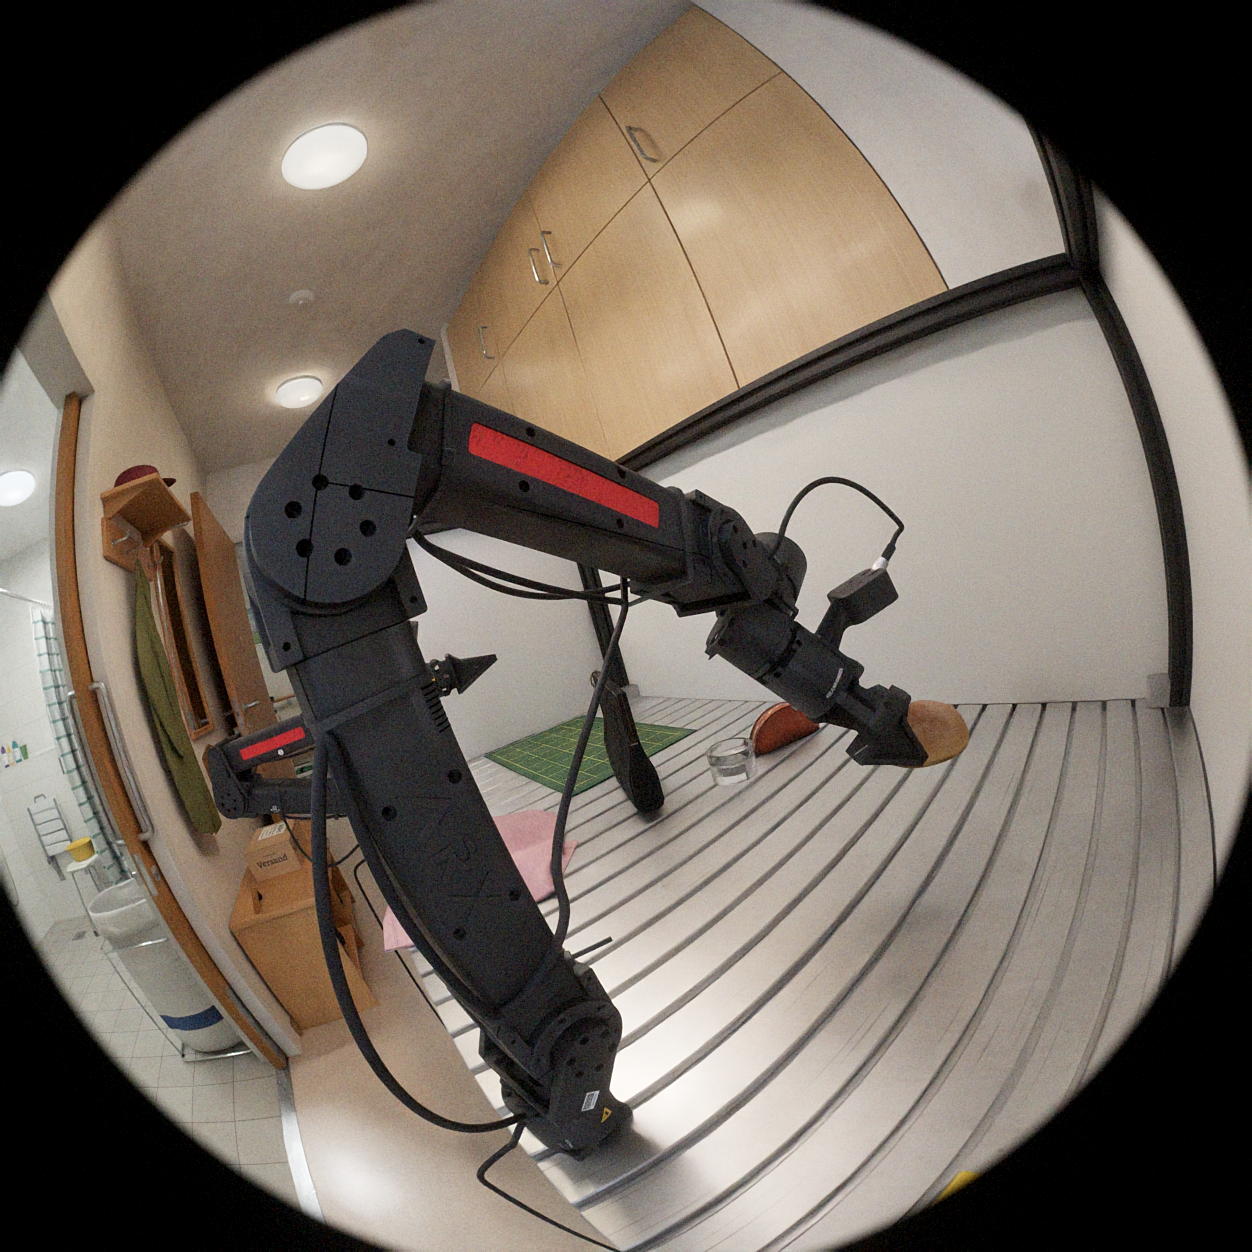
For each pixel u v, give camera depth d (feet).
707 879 1.541
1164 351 0.518
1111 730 1.219
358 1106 2.290
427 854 0.538
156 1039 2.221
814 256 2.208
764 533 1.311
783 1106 0.594
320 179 2.724
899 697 0.968
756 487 2.870
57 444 2.053
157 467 4.598
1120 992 0.340
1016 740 1.565
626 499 0.860
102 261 1.510
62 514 2.088
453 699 3.794
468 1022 1.040
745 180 2.274
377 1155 1.748
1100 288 0.815
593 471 0.809
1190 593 0.896
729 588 1.029
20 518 4.082
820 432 2.399
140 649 3.120
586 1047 0.588
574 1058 0.574
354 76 1.608
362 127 2.379
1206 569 0.672
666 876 1.657
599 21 1.657
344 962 3.674
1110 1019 0.301
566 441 0.777
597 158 3.147
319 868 0.390
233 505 8.528
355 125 2.305
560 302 4.310
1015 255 1.262
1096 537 1.349
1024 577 1.707
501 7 1.260
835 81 1.310
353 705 0.496
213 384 5.444
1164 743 0.912
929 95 0.943
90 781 2.209
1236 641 0.432
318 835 0.406
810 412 2.405
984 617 1.927
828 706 1.143
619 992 1.116
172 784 3.320
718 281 2.831
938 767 1.670
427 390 0.608
